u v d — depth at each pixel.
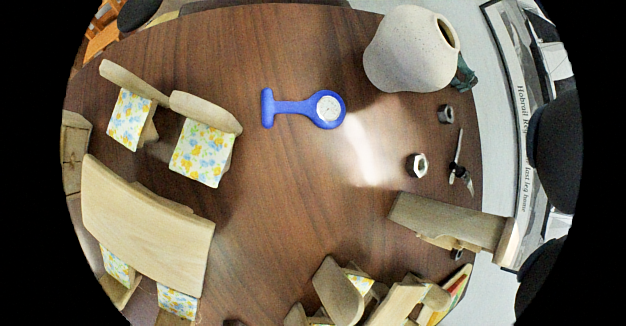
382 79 0.184
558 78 0.144
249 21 0.159
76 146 0.062
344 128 0.195
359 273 0.163
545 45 0.150
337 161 0.191
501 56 0.300
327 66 0.190
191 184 0.138
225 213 0.148
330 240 0.185
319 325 0.137
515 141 0.331
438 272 0.268
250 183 0.158
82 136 0.072
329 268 0.163
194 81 0.141
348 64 0.200
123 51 0.103
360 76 0.205
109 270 0.057
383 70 0.168
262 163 0.163
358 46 0.207
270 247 0.162
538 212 0.242
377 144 0.211
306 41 0.182
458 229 0.126
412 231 0.233
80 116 0.071
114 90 0.103
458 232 0.124
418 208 0.180
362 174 0.202
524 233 0.280
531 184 0.277
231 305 0.140
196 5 0.268
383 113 0.216
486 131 0.421
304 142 0.178
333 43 0.194
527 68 0.238
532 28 0.169
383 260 0.213
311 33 0.184
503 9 0.229
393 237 0.219
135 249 0.068
